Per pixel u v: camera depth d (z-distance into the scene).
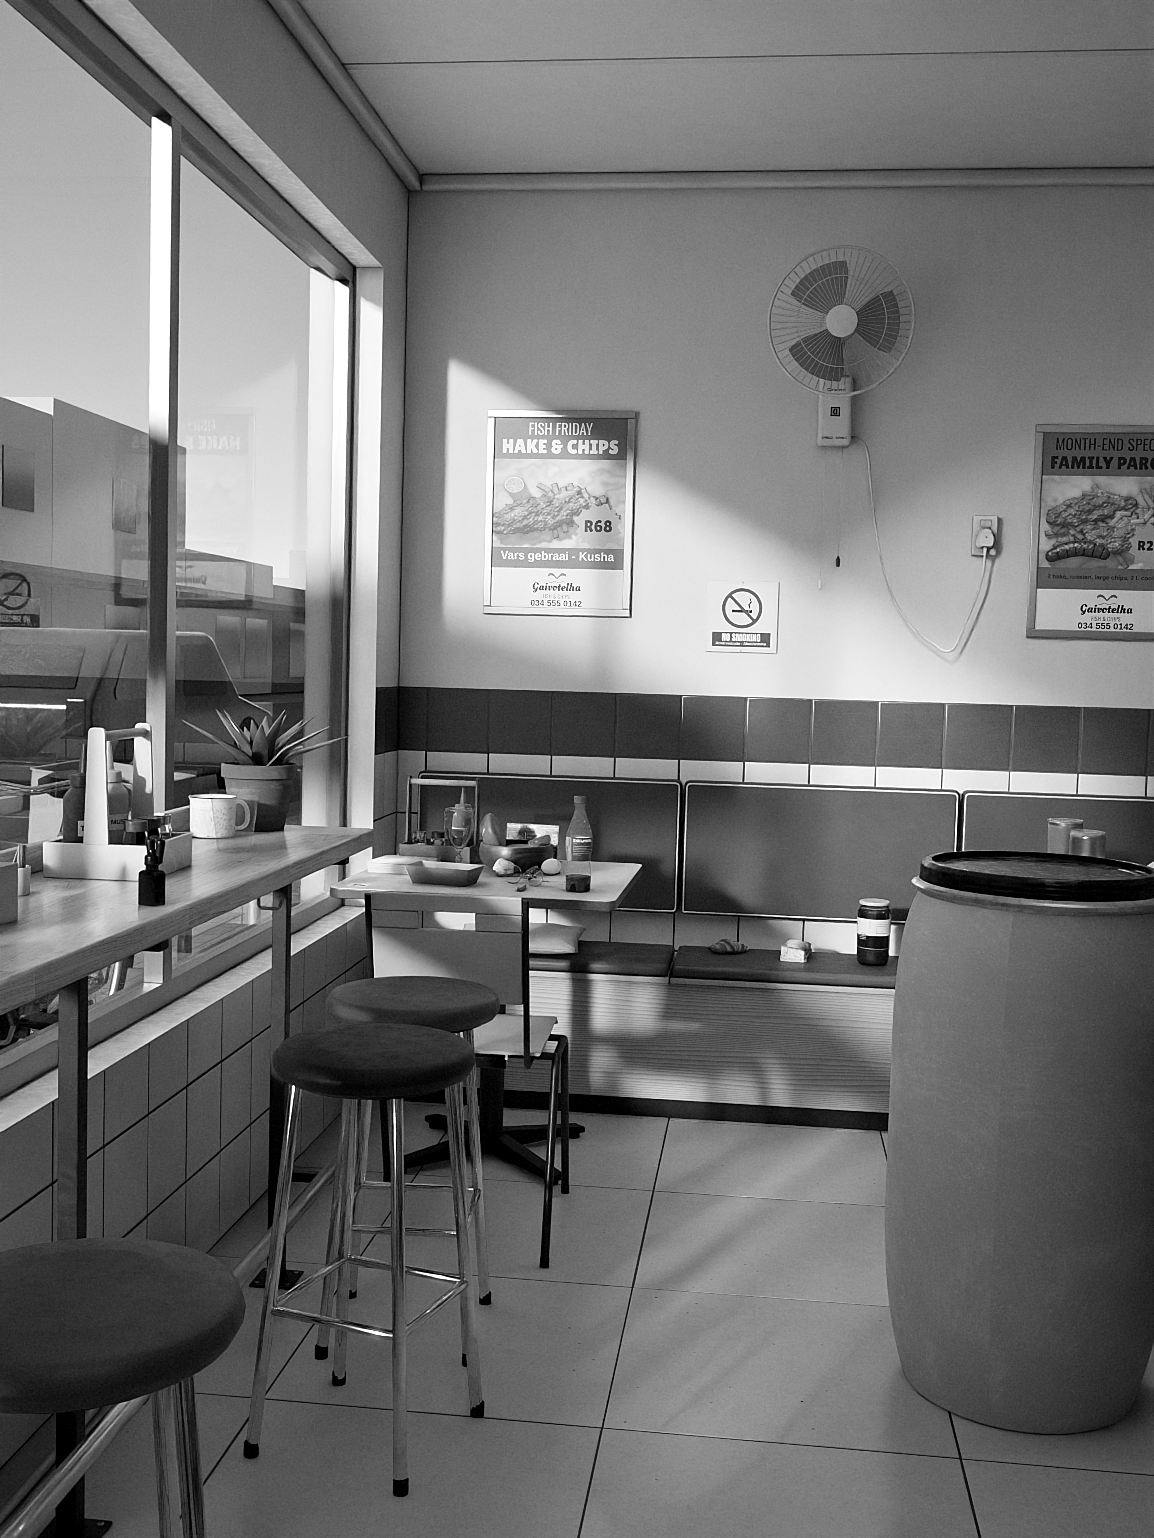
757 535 4.740
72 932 1.927
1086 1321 2.593
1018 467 4.636
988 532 4.587
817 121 4.205
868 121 4.194
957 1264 2.643
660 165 4.612
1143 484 4.586
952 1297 2.655
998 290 4.612
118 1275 1.556
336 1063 2.412
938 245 4.625
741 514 4.742
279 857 2.691
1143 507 4.590
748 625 4.751
